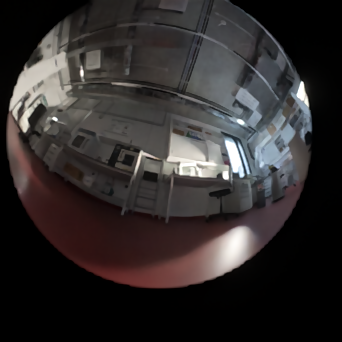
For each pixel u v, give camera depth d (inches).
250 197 53.03
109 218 24.59
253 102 83.04
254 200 57.15
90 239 5.54
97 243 5.44
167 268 2.95
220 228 19.66
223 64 83.01
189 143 105.70
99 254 2.98
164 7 26.22
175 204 71.94
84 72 110.00
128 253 5.82
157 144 112.83
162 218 61.51
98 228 11.47
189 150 99.20
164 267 3.20
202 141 111.80
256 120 101.09
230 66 81.03
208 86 114.25
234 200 58.18
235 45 53.25
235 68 79.93
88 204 31.36
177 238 16.12
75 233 4.59
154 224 35.85
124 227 19.93
